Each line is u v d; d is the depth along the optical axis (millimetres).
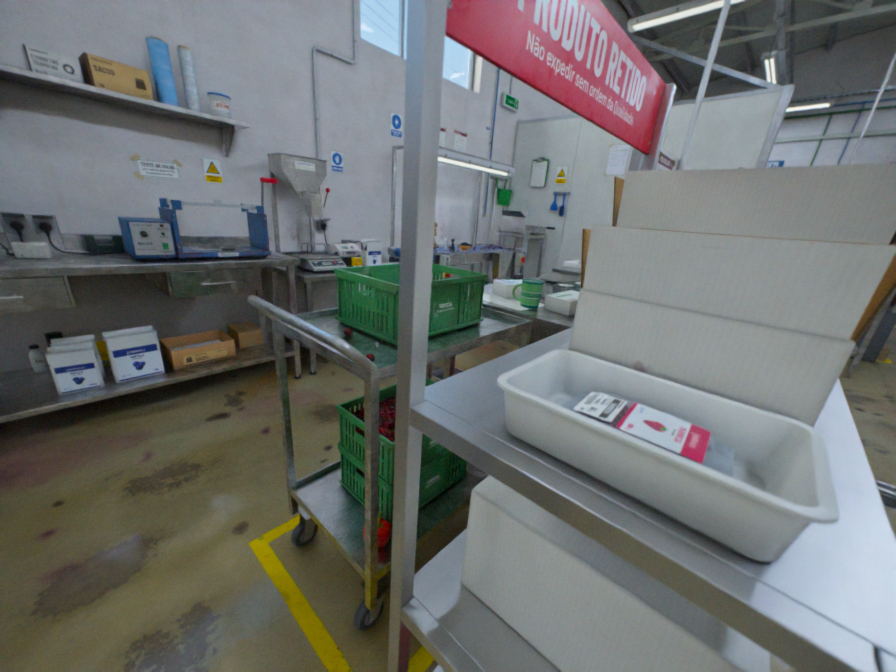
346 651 1060
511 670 564
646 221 727
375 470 887
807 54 7837
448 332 1152
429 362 929
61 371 1804
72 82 1807
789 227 596
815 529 346
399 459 547
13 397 1787
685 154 1402
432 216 438
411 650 1073
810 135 8004
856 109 7545
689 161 3635
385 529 1097
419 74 379
